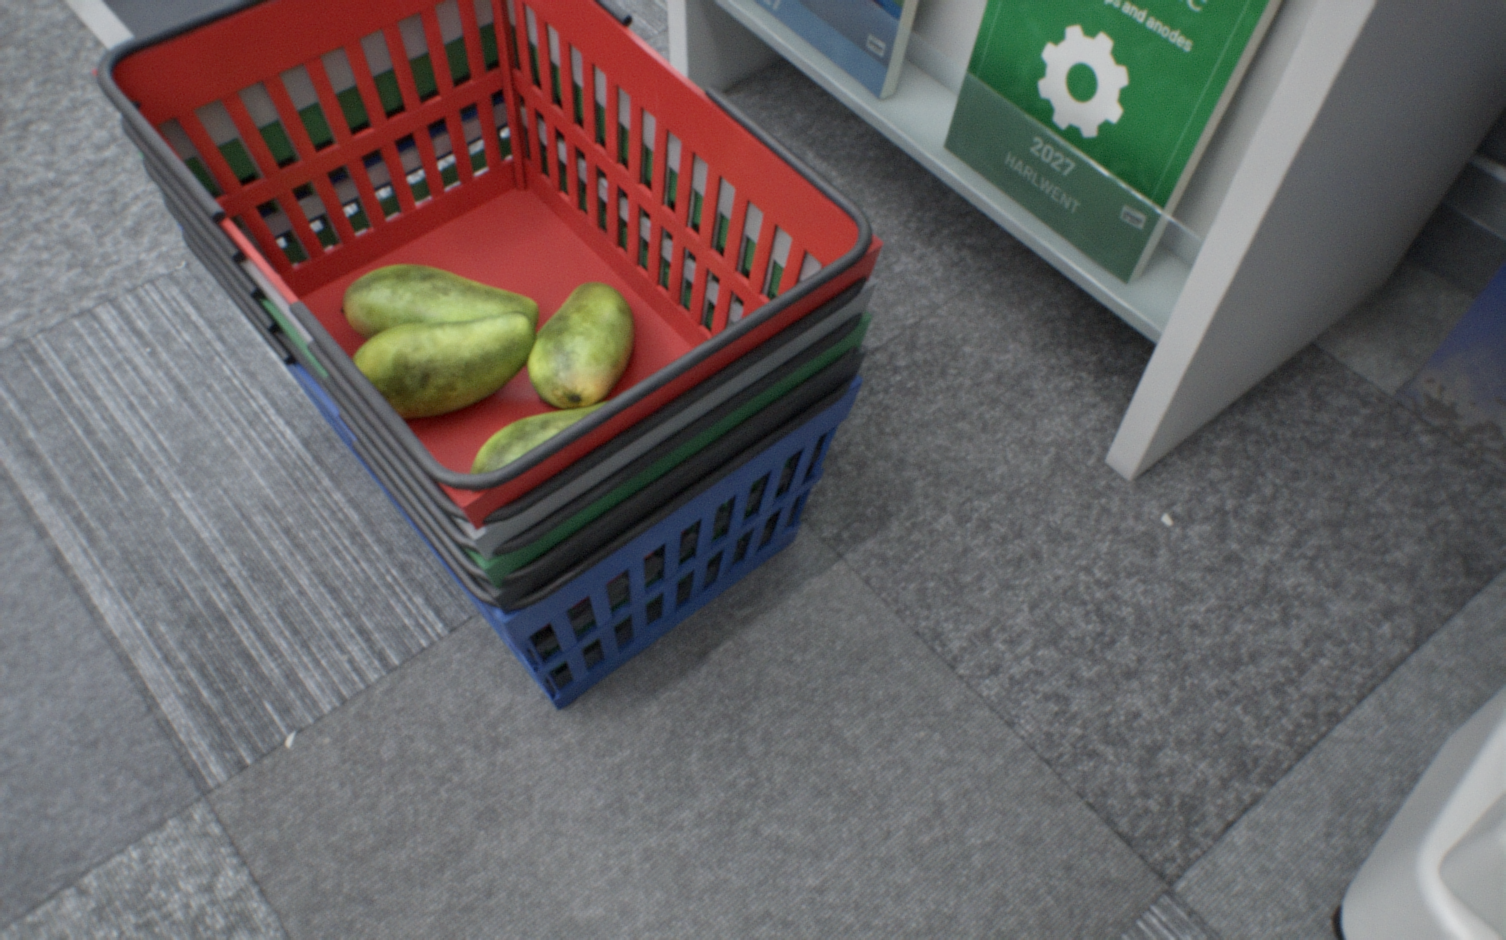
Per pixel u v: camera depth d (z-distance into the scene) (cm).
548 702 96.5
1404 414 113.0
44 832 90.9
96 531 104.7
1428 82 85.7
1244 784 93.7
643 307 101.1
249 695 96.7
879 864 89.9
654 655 98.8
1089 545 105.0
